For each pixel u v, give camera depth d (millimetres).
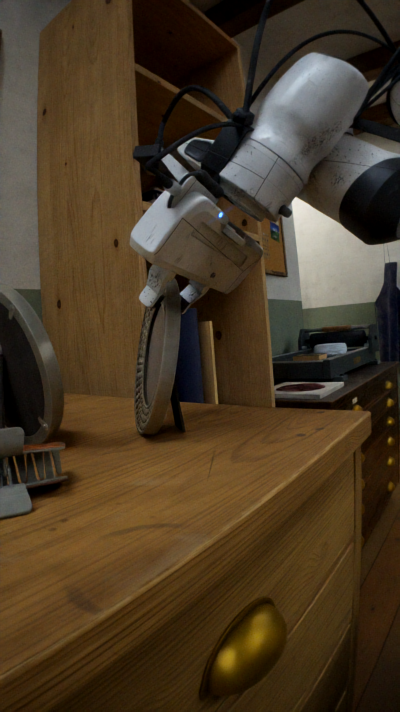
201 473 317
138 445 416
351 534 456
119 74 841
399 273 3157
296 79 334
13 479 291
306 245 3681
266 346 1249
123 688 167
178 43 1196
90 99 913
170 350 381
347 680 458
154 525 229
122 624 155
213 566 208
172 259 347
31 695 117
